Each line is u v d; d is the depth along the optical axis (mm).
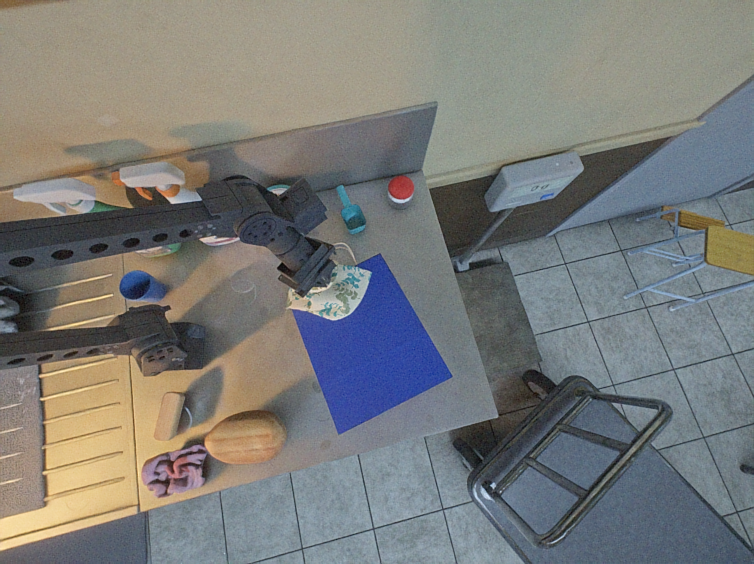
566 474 1180
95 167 567
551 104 697
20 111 445
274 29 420
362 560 1364
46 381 683
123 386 682
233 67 455
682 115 873
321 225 763
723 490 1436
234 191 396
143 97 466
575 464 1188
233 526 1389
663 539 1135
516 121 725
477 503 1168
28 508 625
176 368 621
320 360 631
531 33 517
